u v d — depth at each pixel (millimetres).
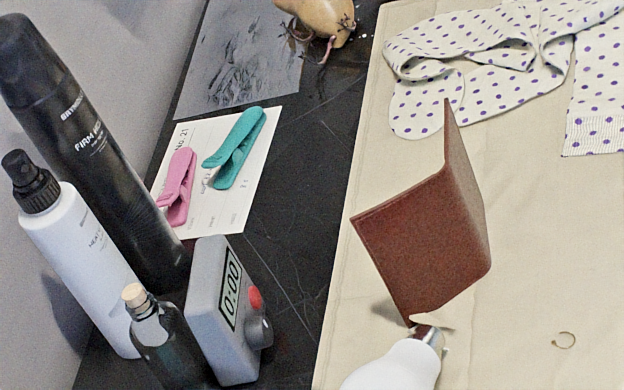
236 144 1021
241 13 1202
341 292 872
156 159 1084
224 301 813
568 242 818
